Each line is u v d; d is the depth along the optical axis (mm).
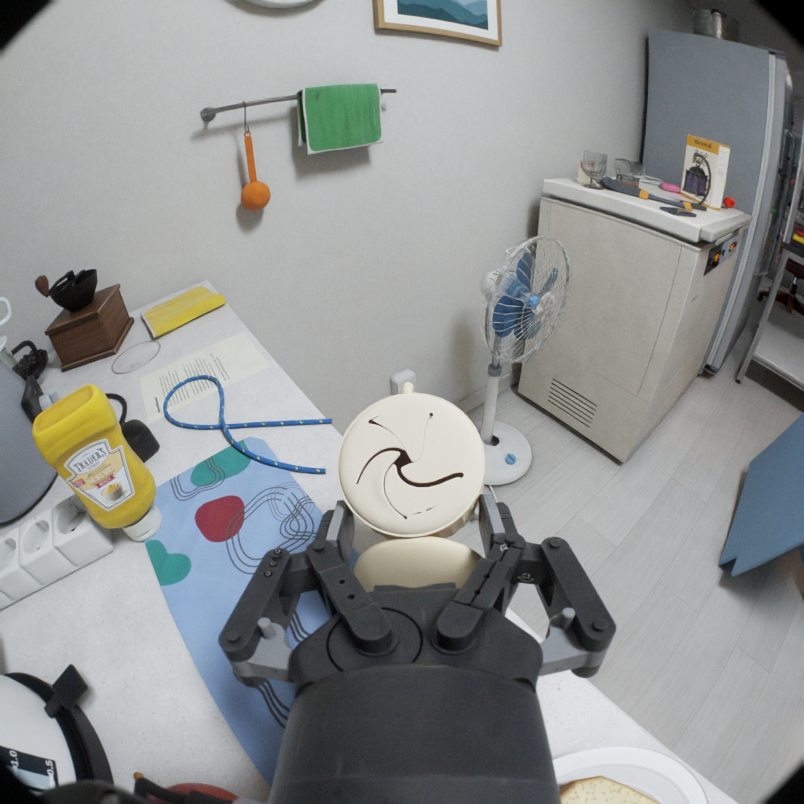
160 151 589
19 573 229
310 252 931
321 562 157
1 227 438
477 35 789
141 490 287
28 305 553
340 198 897
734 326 1525
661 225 906
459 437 196
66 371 554
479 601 125
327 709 74
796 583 882
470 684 78
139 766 155
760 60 737
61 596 251
